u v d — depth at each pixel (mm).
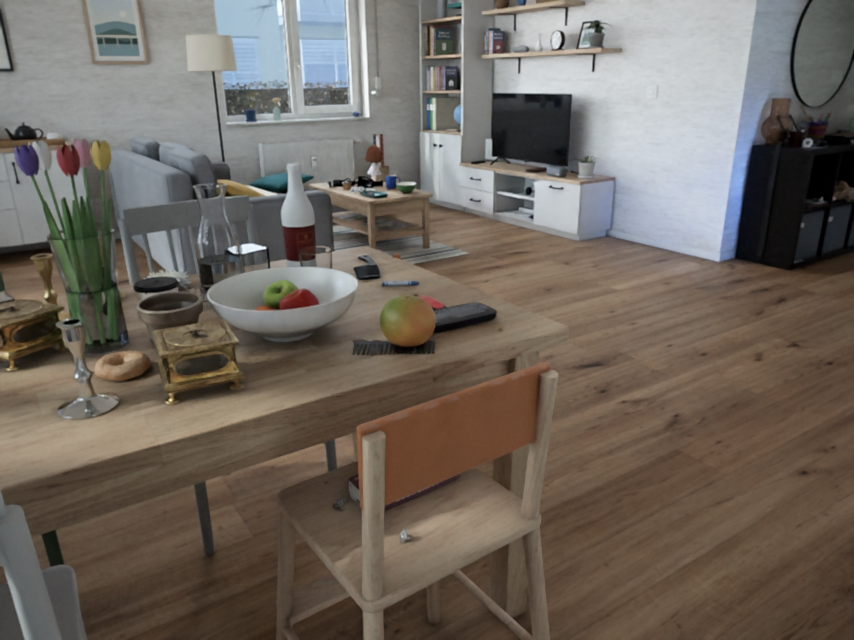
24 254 4994
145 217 1892
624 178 5076
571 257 4693
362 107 6453
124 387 1089
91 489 945
